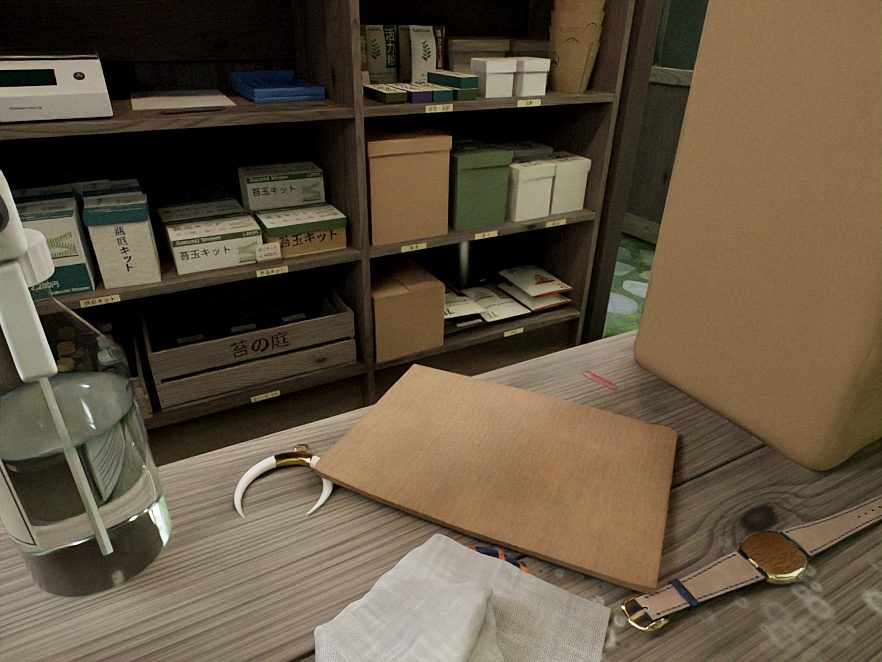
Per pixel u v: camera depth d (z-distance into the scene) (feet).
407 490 1.175
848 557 1.079
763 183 1.217
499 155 5.273
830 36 1.049
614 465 1.250
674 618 0.963
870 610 0.983
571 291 6.636
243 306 5.968
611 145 5.706
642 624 0.952
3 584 0.994
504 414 1.398
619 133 5.681
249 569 1.030
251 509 1.152
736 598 0.998
